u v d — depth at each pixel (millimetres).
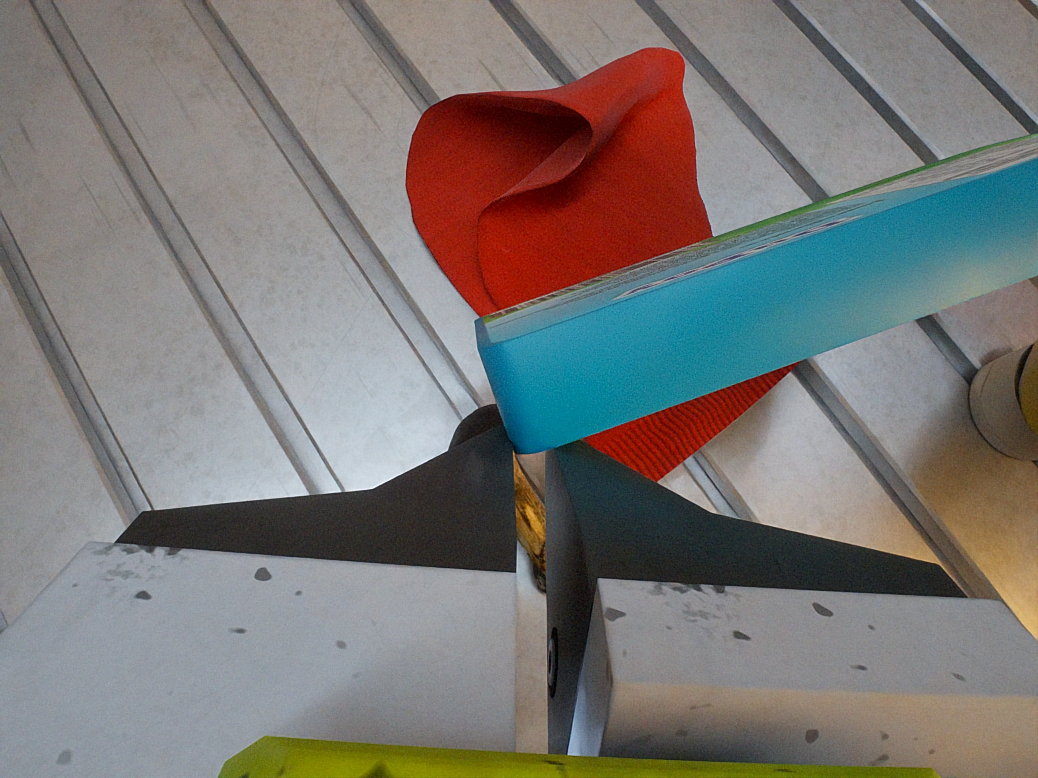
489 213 245
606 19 289
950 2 305
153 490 221
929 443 242
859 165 275
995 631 53
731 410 239
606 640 50
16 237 244
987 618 55
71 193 250
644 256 251
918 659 50
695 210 259
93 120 260
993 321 258
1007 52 299
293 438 241
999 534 234
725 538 69
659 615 53
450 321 244
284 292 244
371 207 256
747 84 283
